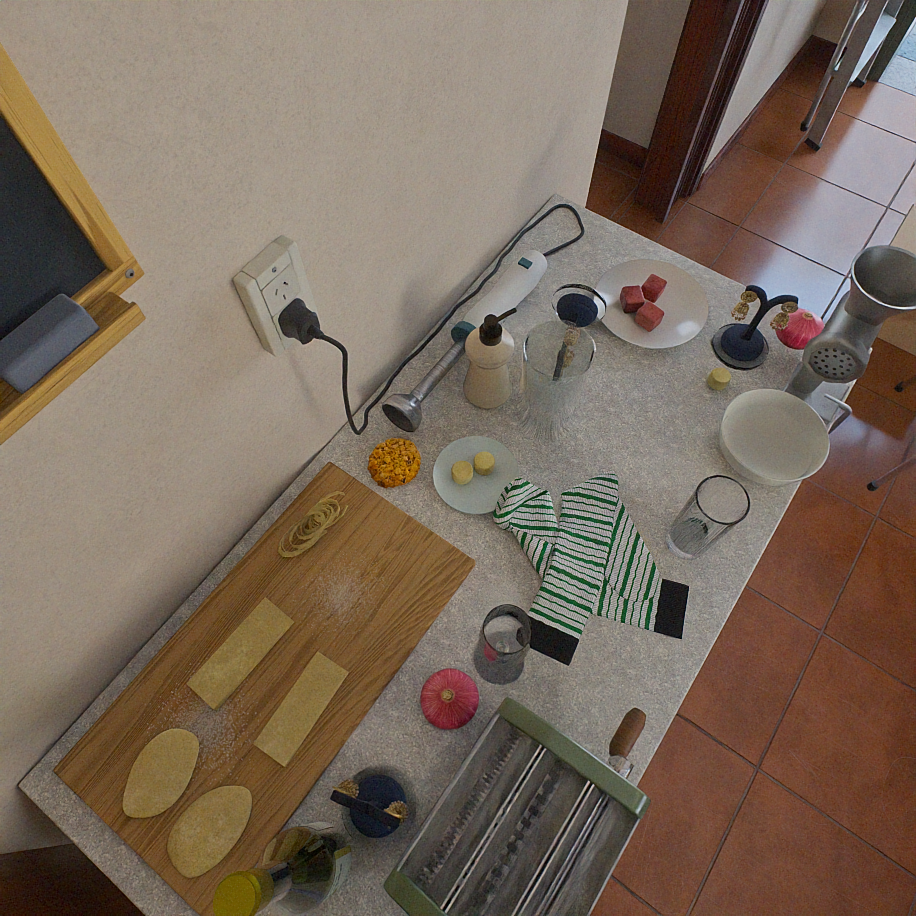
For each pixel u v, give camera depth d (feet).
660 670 2.723
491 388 3.111
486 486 3.077
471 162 2.917
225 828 2.400
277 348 2.339
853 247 7.193
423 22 2.159
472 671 2.725
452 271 3.353
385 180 2.453
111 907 2.953
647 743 2.601
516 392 3.317
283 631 2.714
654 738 2.609
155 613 2.736
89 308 1.618
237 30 1.611
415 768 2.566
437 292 3.338
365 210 2.449
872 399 6.344
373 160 2.329
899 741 5.017
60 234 1.475
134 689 2.650
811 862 4.675
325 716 2.602
